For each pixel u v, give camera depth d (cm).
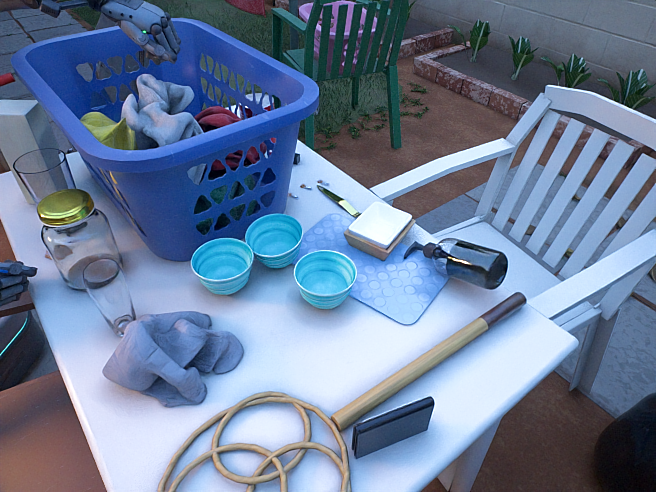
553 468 132.2
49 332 76.3
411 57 365.8
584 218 123.7
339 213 100.6
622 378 153.8
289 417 65.8
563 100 121.8
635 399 148.2
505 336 76.9
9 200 102.3
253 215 91.2
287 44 378.9
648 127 106.7
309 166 114.2
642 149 249.2
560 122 267.8
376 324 78.3
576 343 76.4
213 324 77.8
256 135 74.6
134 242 92.7
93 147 67.6
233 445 61.9
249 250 81.9
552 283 128.0
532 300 92.5
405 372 68.7
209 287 78.3
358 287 84.0
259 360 72.7
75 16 426.1
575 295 92.7
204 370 70.3
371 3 201.1
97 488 85.7
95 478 87.0
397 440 63.0
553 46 325.0
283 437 63.7
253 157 90.5
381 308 80.5
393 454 62.2
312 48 211.7
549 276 130.1
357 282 85.0
